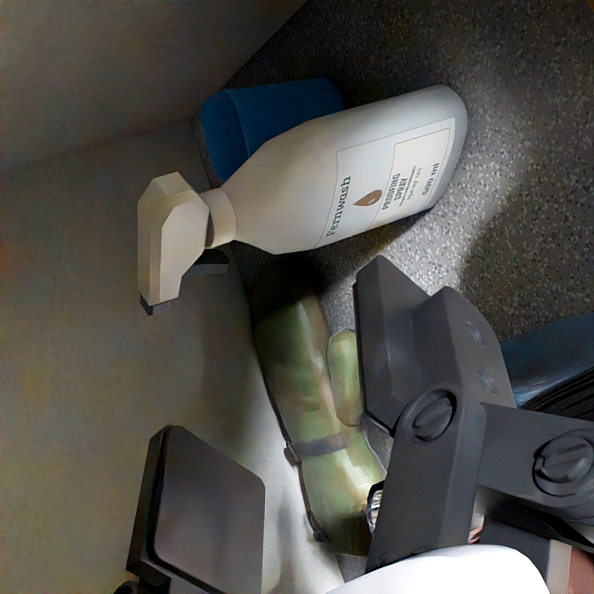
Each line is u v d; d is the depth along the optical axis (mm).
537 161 487
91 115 727
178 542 164
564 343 517
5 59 532
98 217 839
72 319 830
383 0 551
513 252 529
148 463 179
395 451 116
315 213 503
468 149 532
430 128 505
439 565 89
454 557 88
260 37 676
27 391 814
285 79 685
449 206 566
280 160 478
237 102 581
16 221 809
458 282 586
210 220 480
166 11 548
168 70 677
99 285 840
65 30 520
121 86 675
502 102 494
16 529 810
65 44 543
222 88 782
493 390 130
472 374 126
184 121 871
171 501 169
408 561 93
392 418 123
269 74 703
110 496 845
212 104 625
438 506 103
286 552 919
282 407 791
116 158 846
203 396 882
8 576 808
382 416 123
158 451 178
